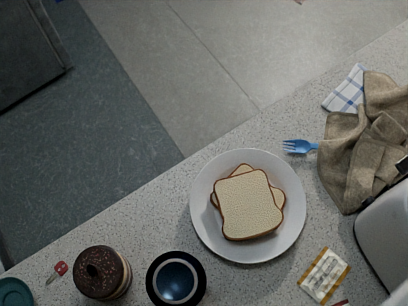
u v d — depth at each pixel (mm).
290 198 660
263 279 619
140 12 2083
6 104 1825
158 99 1838
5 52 1572
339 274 608
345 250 627
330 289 600
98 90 1885
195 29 2003
